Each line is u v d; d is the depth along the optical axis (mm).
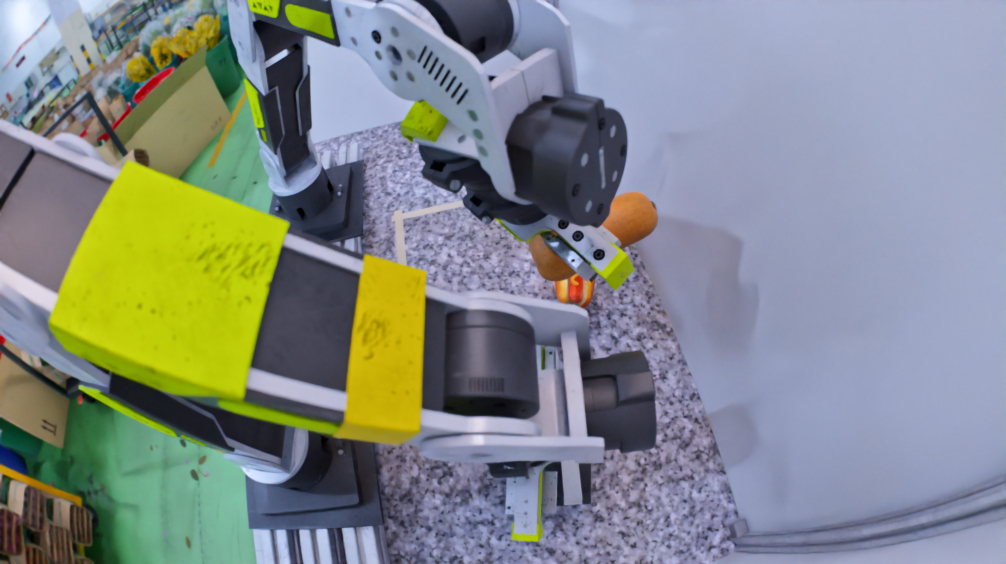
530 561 401
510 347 177
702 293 449
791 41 211
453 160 221
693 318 482
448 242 653
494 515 434
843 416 233
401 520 433
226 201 128
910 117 132
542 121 181
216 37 2381
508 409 180
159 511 1057
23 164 68
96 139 1880
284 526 386
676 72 384
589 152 179
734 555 359
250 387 110
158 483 1122
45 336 77
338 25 189
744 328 373
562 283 551
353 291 152
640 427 207
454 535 422
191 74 1944
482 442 152
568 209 186
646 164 522
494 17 175
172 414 190
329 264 150
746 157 315
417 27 151
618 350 537
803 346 283
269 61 641
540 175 184
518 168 195
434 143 223
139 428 1246
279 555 370
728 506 408
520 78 181
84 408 1277
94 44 4320
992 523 53
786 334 305
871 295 199
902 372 171
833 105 196
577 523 422
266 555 368
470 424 155
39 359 919
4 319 68
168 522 1037
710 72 326
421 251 647
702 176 396
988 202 86
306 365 127
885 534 151
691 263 463
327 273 148
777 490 323
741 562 319
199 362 101
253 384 111
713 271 416
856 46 154
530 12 183
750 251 342
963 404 110
